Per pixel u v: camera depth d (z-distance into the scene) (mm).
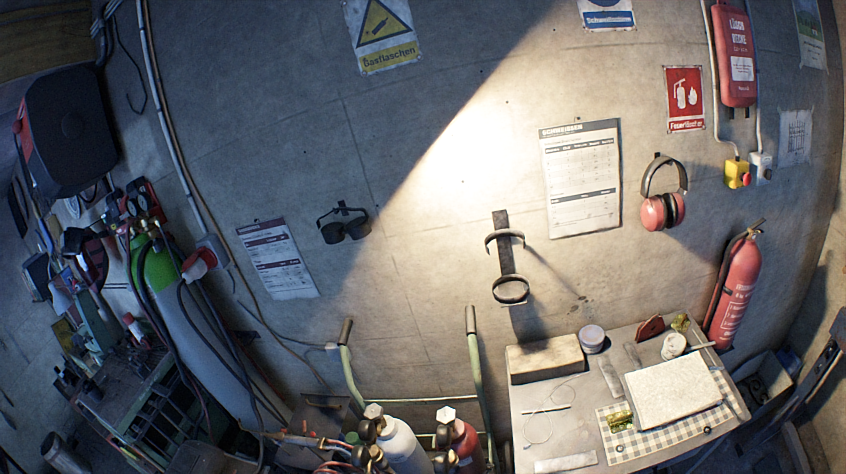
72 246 800
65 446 991
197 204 898
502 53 616
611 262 811
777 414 604
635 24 521
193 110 749
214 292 1078
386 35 625
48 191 543
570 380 794
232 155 803
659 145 643
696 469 773
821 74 334
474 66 638
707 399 509
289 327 1093
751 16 381
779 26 355
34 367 1288
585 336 860
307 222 871
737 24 398
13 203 1234
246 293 1046
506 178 746
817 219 574
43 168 476
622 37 546
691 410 513
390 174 778
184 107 747
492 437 962
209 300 951
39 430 995
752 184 617
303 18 619
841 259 462
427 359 1071
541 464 592
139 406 867
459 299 928
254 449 1532
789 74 414
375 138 741
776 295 770
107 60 674
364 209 798
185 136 790
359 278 938
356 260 909
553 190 739
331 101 710
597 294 866
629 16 516
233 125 761
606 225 760
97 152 695
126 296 1266
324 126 740
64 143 550
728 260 649
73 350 1435
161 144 811
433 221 823
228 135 776
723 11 403
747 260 593
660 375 653
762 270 735
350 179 797
